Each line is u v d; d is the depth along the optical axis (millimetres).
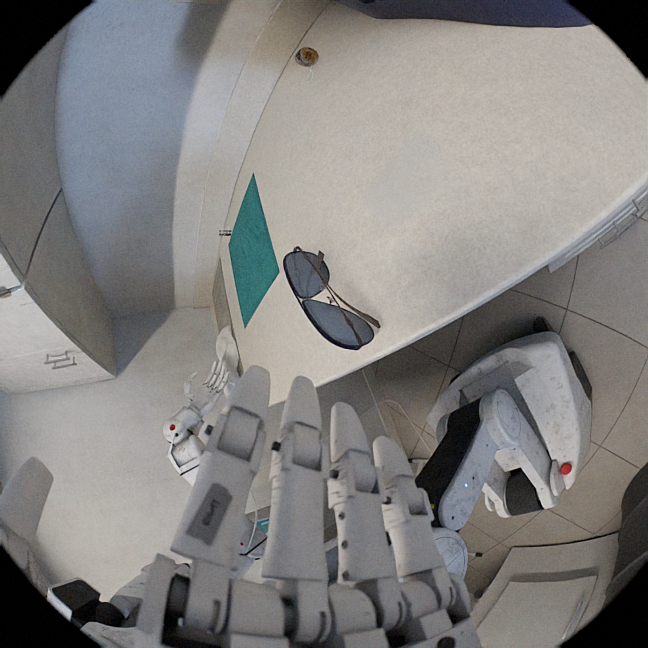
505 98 84
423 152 156
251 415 63
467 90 104
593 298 493
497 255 130
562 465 360
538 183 93
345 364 283
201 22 129
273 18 172
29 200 136
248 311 567
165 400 860
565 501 490
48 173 173
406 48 121
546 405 439
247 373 80
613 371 420
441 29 82
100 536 353
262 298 475
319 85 237
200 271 873
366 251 230
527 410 541
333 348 298
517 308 775
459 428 485
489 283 139
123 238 545
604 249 420
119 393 746
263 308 479
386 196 198
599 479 370
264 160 407
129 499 554
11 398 312
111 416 681
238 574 295
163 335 974
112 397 718
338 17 159
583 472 458
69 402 567
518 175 103
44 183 171
